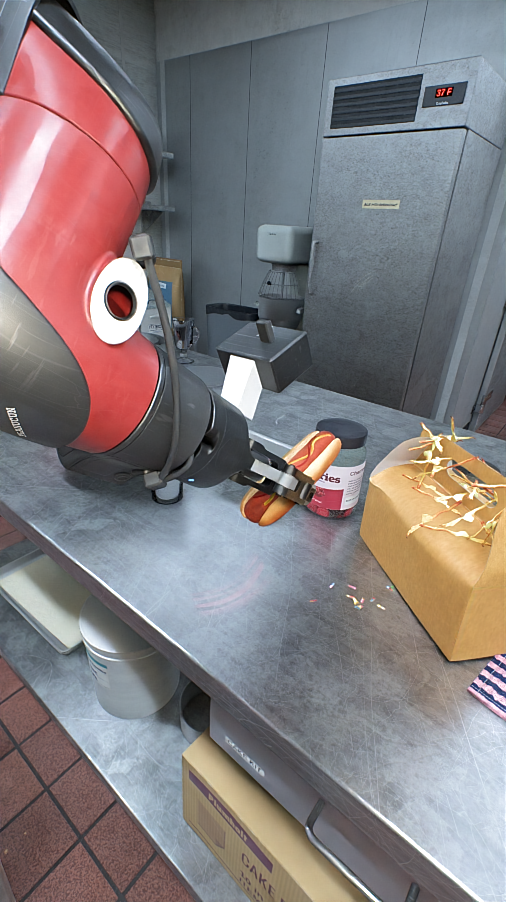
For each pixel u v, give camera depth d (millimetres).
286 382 355
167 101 3488
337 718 441
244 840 747
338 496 722
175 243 3906
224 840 803
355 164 2139
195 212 3658
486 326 2757
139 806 929
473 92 1785
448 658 504
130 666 990
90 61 212
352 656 506
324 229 2336
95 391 231
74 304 215
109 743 1035
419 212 2030
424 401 2710
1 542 1996
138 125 229
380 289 2250
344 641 524
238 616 548
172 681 1114
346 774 397
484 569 452
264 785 549
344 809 398
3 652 1232
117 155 222
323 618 553
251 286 3538
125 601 560
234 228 3466
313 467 453
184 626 530
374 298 2284
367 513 676
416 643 528
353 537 704
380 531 636
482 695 469
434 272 2122
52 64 206
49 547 664
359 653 510
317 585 604
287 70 2839
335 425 722
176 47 3294
